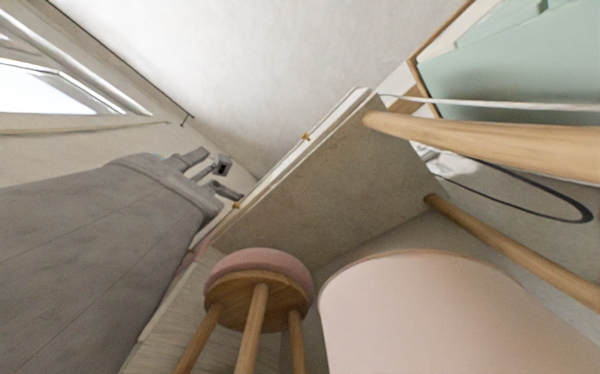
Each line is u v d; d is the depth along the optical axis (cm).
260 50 188.1
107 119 153.0
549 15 28.2
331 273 72.6
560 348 12.2
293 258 45.4
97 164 124.9
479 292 13.8
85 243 46.7
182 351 48.8
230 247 70.2
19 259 41.0
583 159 12.6
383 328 13.4
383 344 12.9
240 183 225.9
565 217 43.4
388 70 195.9
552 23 28.5
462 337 11.9
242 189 220.4
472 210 53.0
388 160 49.5
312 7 173.4
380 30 181.0
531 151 14.3
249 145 240.2
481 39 35.0
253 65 194.3
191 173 174.6
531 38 30.5
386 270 15.8
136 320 45.8
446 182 63.6
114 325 43.0
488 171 57.7
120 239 50.9
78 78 176.4
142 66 200.7
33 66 160.0
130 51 195.6
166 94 212.1
